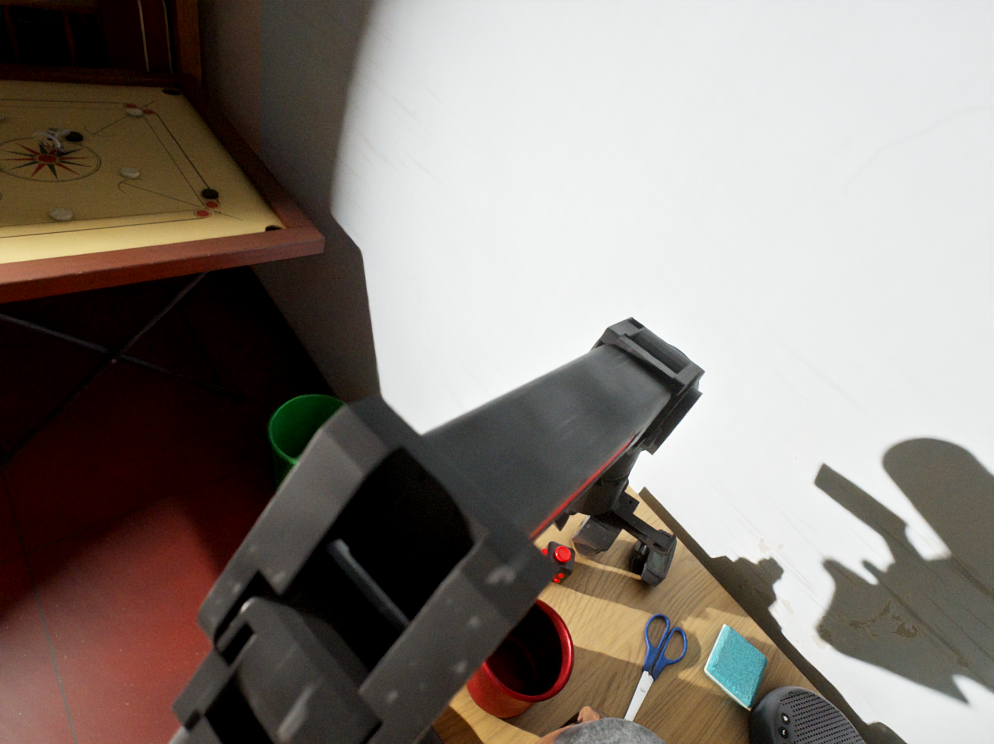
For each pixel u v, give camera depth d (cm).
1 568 110.6
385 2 93.2
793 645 67.7
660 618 63.9
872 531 57.2
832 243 53.0
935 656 56.0
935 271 47.7
